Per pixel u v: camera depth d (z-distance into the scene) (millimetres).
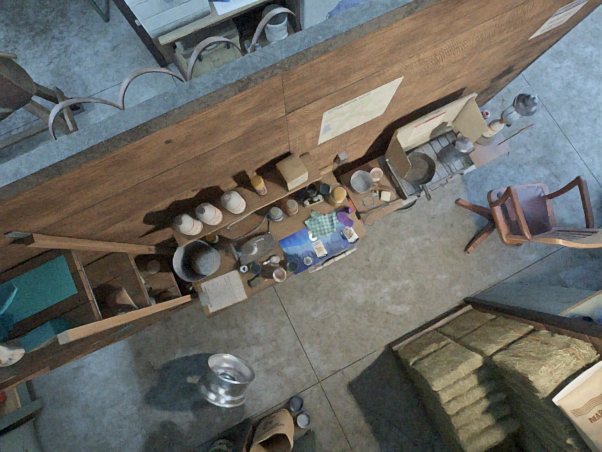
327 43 754
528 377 1488
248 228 1891
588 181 2856
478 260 2728
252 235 1883
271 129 1049
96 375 2561
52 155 689
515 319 2056
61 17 3165
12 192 709
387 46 907
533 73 3052
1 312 1034
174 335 2616
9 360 981
